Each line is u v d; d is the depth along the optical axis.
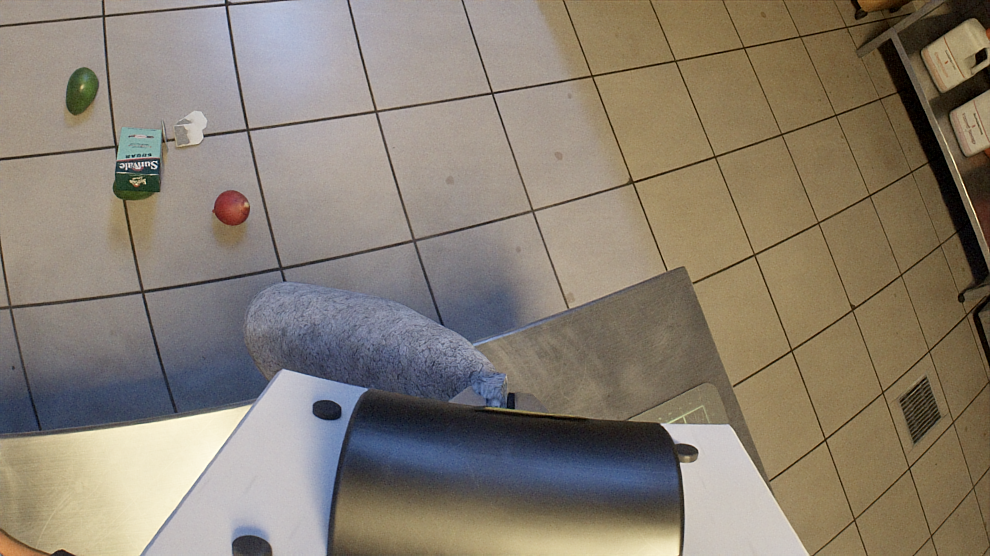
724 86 2.119
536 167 1.684
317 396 0.125
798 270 1.901
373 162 1.493
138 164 1.119
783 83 2.255
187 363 1.079
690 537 0.094
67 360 0.949
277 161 1.385
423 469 0.086
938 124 2.253
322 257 1.331
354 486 0.081
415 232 1.459
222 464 0.091
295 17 1.567
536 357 0.560
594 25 1.992
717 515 0.102
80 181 1.136
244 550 0.069
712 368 0.629
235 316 1.178
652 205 1.785
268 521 0.079
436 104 1.640
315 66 1.535
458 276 1.453
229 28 1.472
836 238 2.033
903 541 1.548
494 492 0.085
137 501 0.341
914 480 1.686
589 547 0.080
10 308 0.931
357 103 1.543
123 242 1.129
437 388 0.210
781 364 1.710
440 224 1.496
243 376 1.123
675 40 2.114
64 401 0.903
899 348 1.930
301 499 0.088
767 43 2.316
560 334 0.581
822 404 1.698
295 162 1.404
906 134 2.463
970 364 2.045
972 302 2.204
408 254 1.426
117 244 1.120
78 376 0.945
